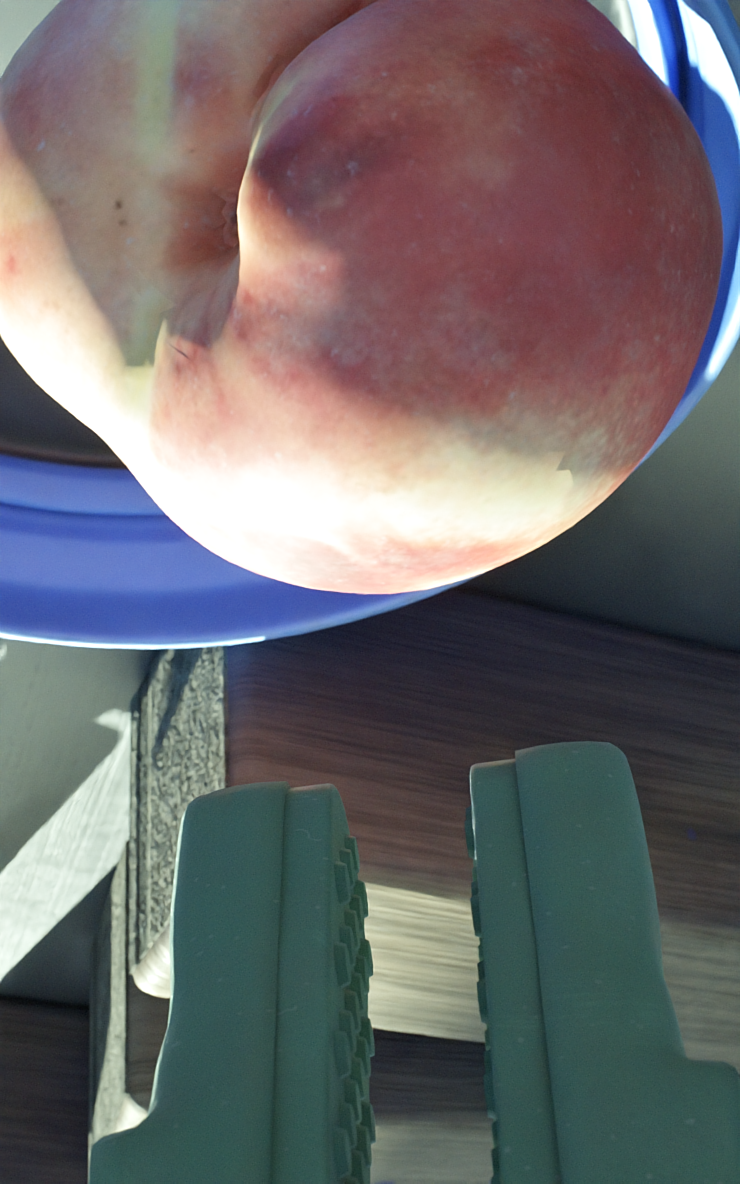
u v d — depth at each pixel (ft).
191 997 0.428
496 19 0.756
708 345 1.034
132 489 1.205
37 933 1.677
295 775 1.190
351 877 0.478
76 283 0.810
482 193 0.728
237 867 0.458
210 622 1.195
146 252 0.806
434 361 0.744
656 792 1.298
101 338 0.814
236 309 0.761
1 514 1.203
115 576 1.208
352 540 0.798
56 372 0.846
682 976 1.296
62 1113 1.707
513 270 0.737
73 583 1.204
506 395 0.755
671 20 0.956
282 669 1.231
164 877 1.249
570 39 0.766
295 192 0.732
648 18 0.944
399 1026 1.327
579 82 0.752
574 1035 0.396
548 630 1.342
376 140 0.724
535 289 0.742
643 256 0.765
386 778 1.216
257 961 0.432
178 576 1.211
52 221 0.806
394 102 0.727
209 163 0.796
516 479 0.780
